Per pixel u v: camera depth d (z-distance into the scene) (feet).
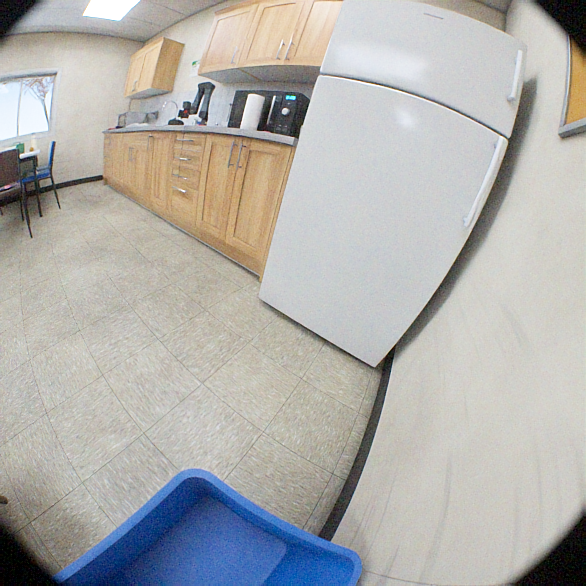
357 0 1.061
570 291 0.479
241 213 4.187
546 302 0.661
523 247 1.036
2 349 1.274
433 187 1.895
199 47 4.484
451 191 1.798
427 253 2.216
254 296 4.207
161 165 4.985
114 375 2.060
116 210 5.900
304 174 2.631
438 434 1.091
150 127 4.454
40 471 0.671
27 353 1.540
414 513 0.683
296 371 3.020
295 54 2.867
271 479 1.694
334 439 2.237
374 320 2.929
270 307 4.065
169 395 2.168
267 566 0.846
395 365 2.959
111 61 4.801
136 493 1.118
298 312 3.612
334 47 1.617
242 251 4.537
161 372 2.374
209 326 3.274
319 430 2.314
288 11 2.286
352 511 1.204
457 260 2.467
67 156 6.248
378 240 2.489
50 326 2.061
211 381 2.522
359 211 2.472
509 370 0.782
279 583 0.612
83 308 2.612
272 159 3.376
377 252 2.554
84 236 4.178
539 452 0.291
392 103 1.703
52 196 5.804
